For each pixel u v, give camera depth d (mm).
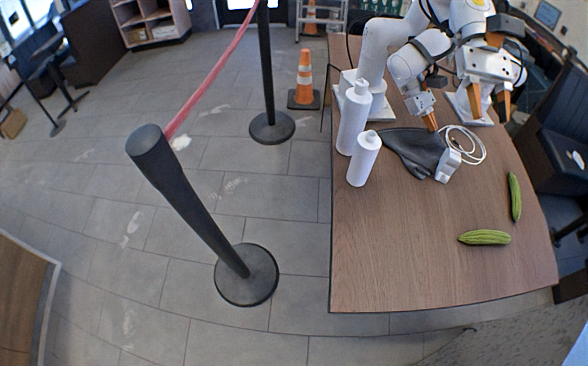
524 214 530
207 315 1072
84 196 1435
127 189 1472
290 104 1869
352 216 545
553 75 1609
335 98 773
